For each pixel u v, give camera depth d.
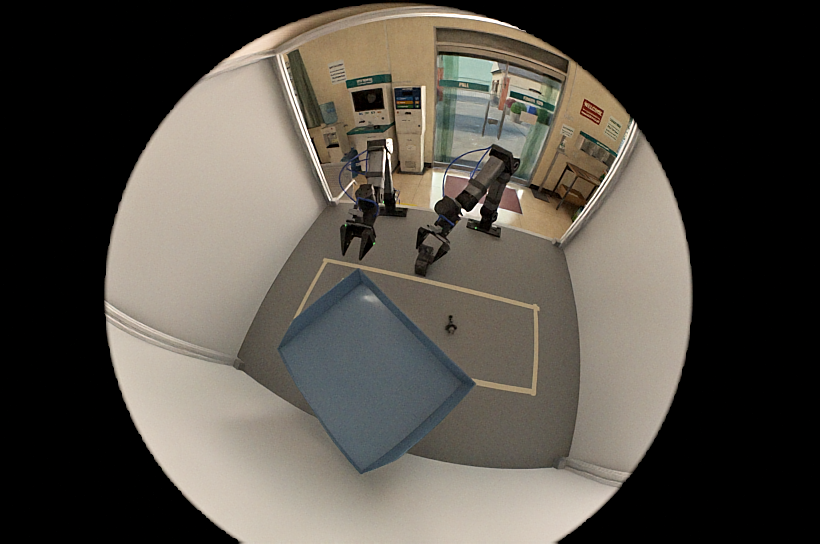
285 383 0.579
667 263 0.157
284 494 0.145
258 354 0.636
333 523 0.124
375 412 0.303
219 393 0.325
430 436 0.479
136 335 0.178
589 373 0.443
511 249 0.786
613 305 0.399
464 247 0.806
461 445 0.454
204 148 0.277
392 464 0.365
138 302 0.200
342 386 0.328
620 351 0.325
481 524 0.147
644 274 0.260
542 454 0.387
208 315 0.483
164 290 0.296
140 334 0.194
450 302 0.686
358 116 2.006
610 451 0.193
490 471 0.376
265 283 0.753
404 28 0.751
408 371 0.335
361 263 0.804
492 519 0.156
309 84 1.583
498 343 0.596
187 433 0.127
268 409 0.412
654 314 0.208
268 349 0.645
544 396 0.485
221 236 0.479
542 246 0.786
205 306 0.466
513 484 0.284
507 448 0.426
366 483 0.254
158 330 0.277
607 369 0.362
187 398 0.205
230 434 0.210
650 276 0.233
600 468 0.183
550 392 0.487
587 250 0.575
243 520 0.058
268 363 0.617
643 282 0.264
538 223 2.069
